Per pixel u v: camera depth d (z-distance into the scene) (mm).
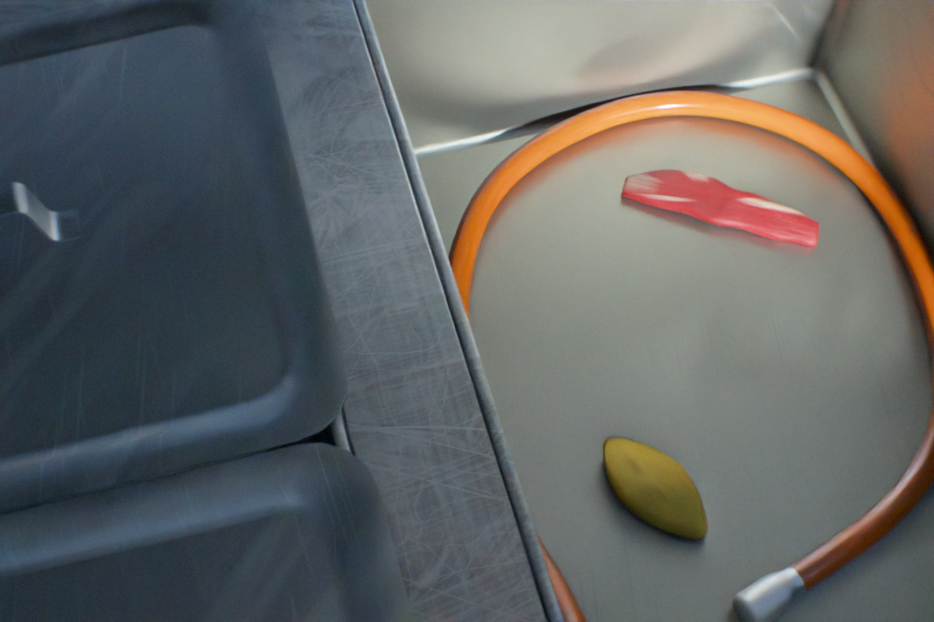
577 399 655
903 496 607
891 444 639
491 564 444
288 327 493
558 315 681
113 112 554
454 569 443
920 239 688
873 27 690
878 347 669
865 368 663
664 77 740
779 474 632
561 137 727
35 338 493
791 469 633
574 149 740
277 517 454
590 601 598
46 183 534
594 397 655
